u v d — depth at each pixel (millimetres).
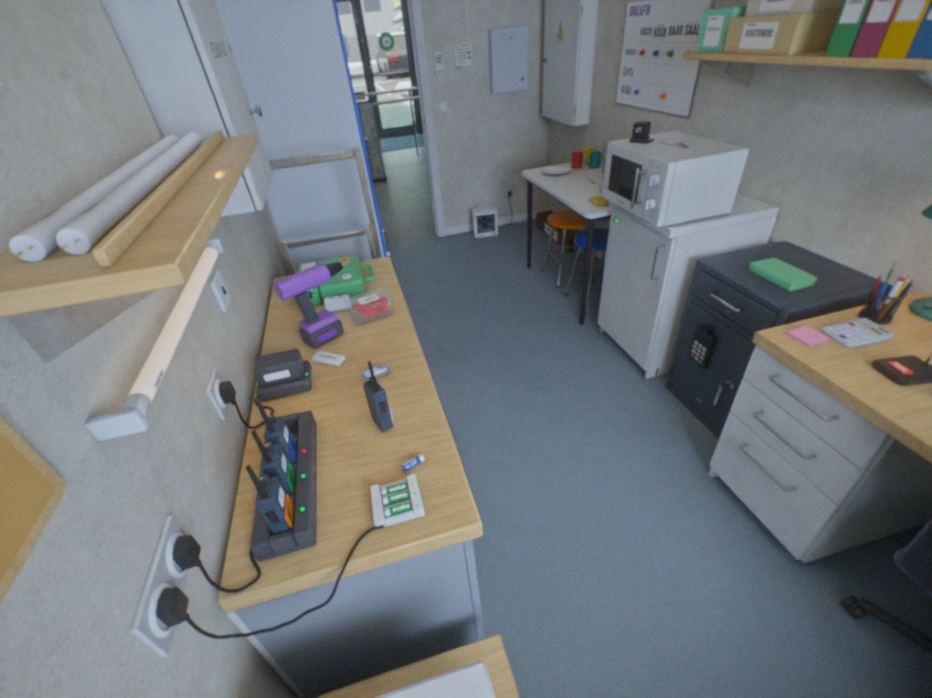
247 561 774
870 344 1331
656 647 1394
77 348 564
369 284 1584
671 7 2311
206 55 937
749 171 2088
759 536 1648
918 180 1492
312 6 1586
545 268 3525
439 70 3458
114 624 522
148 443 668
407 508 808
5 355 458
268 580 743
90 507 524
